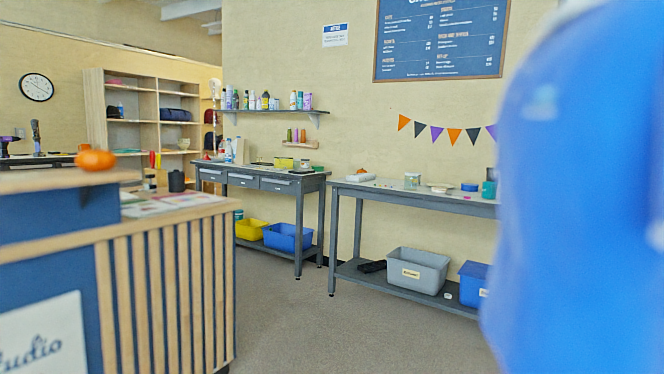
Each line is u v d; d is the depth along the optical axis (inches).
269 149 136.54
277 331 86.26
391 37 104.55
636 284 16.72
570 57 17.27
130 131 169.31
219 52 377.89
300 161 129.02
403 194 87.11
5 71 129.15
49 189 39.80
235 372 71.37
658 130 14.57
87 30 272.17
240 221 135.55
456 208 82.19
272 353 77.82
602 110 15.48
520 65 23.65
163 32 323.17
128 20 296.40
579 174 16.77
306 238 120.90
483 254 98.07
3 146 119.05
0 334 38.11
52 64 140.71
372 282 98.03
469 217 98.92
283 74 128.45
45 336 41.70
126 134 167.91
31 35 134.11
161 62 178.50
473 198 81.13
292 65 125.78
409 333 87.76
